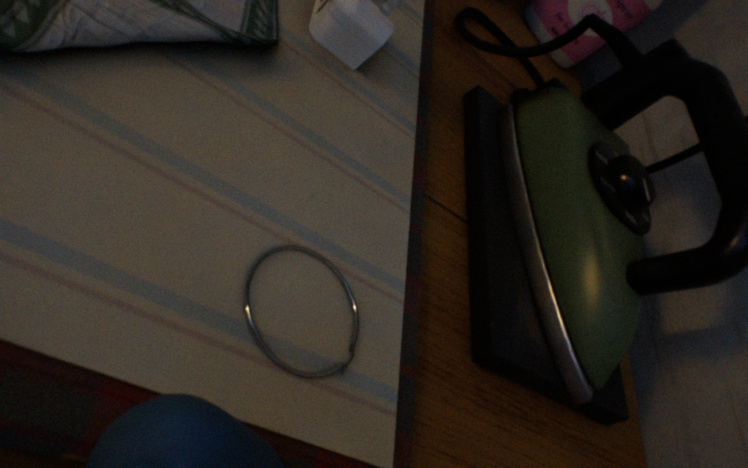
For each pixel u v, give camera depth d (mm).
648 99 434
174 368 218
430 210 389
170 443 71
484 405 347
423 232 374
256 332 246
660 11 692
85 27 240
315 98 337
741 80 567
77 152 226
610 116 447
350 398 268
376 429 272
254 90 306
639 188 397
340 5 343
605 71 717
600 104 450
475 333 360
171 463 69
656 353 508
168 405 75
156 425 72
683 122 596
